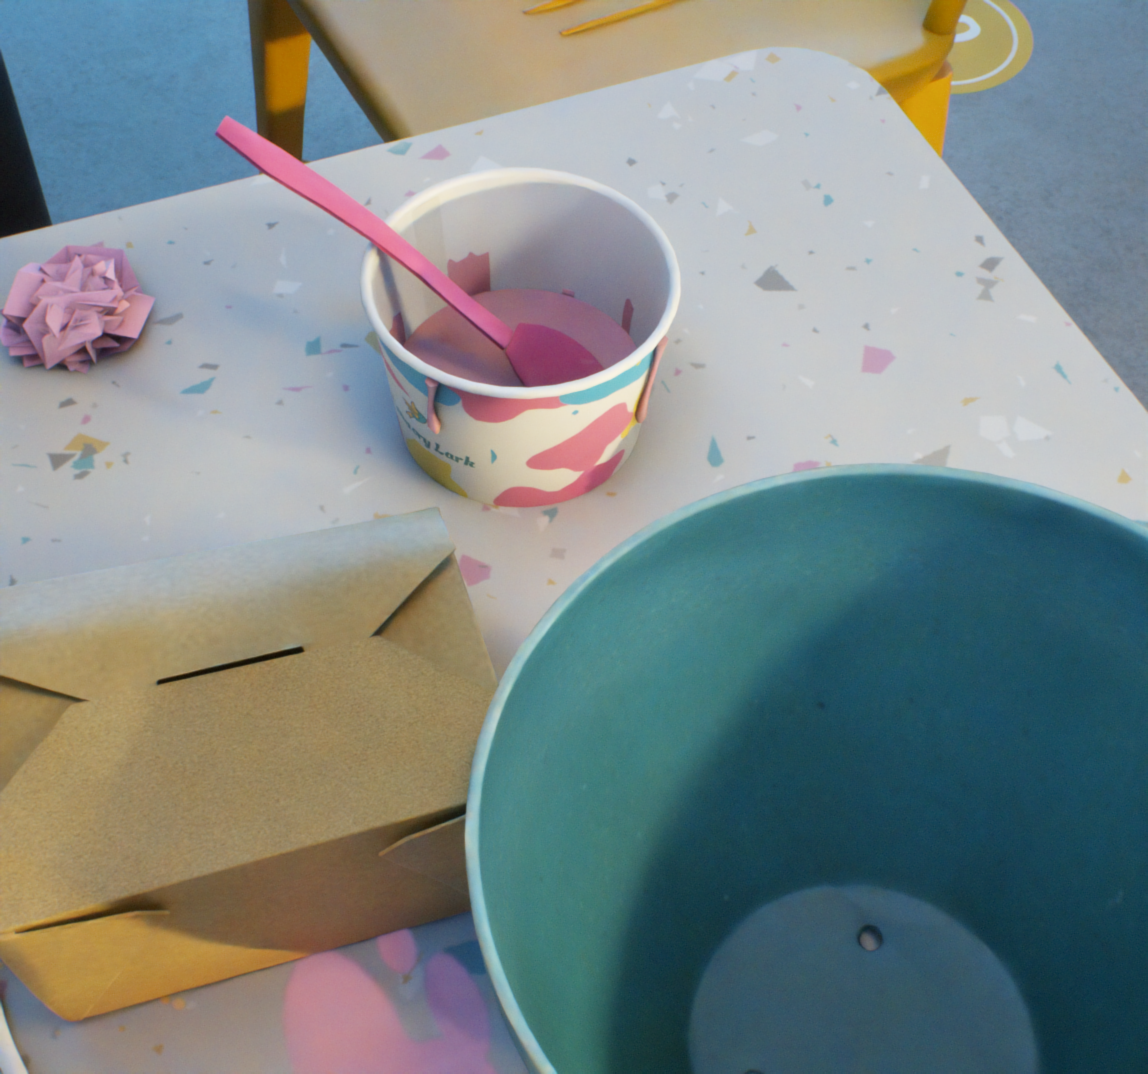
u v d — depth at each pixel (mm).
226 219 621
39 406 568
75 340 570
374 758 416
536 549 538
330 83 1828
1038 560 410
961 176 1765
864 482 403
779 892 464
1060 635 420
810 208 631
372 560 448
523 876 391
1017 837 447
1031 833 445
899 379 583
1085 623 414
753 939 458
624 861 434
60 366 578
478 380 559
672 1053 434
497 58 1161
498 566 534
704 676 433
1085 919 436
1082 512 393
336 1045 443
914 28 1180
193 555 454
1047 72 1863
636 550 391
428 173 638
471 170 639
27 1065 440
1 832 401
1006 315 602
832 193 636
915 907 462
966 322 599
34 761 411
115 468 553
